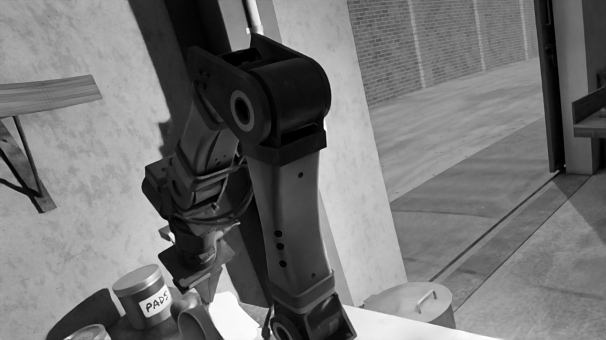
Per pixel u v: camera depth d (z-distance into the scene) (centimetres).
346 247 166.2
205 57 36.1
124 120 91.4
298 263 50.3
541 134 530.5
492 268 269.6
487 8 1270.9
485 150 495.8
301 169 44.0
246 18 92.7
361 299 177.8
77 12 79.5
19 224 77.9
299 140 41.2
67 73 80.0
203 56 36.2
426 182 424.7
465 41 1214.6
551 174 400.7
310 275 52.2
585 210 326.0
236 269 128.2
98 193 89.9
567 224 309.4
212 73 36.8
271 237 47.4
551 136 371.8
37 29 75.3
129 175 95.4
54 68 78.2
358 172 164.1
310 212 48.8
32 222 79.7
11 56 73.1
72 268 87.8
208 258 66.9
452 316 168.2
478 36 1260.1
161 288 92.5
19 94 62.0
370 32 915.5
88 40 81.9
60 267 85.6
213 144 46.4
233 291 128.6
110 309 97.1
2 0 71.4
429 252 298.7
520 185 385.0
